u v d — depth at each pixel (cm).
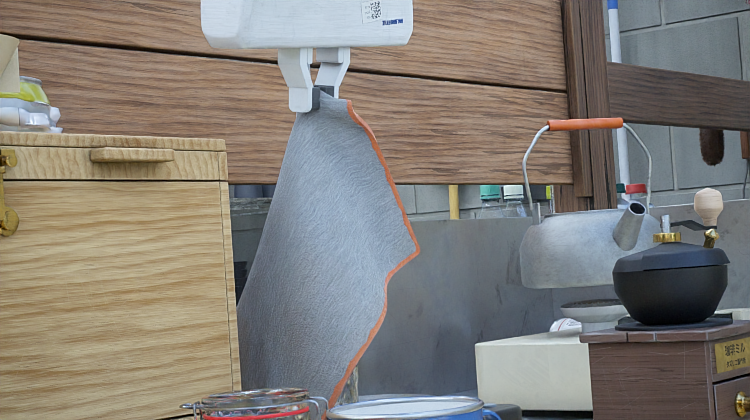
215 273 96.2
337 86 102.8
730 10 336.0
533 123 196.7
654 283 107.0
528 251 136.9
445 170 179.2
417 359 155.8
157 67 141.6
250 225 435.9
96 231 88.3
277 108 155.2
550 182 199.1
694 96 237.5
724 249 164.2
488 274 168.1
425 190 393.5
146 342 90.8
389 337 152.2
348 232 100.2
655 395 106.4
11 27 127.8
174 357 92.6
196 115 145.3
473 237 166.2
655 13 348.4
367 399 129.8
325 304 97.0
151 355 91.1
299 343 97.7
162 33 142.4
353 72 169.4
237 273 416.9
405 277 155.3
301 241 98.7
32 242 84.4
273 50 155.4
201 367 94.5
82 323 86.9
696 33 341.6
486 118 187.5
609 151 209.0
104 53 136.2
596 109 206.9
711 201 116.3
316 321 97.0
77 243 87.0
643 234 133.8
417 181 174.4
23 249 83.8
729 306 163.9
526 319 173.8
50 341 84.9
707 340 103.3
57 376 85.1
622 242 132.0
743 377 108.6
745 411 106.9
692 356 104.4
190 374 93.7
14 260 83.2
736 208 163.2
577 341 129.6
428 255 158.9
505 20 193.0
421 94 176.4
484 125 187.0
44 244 85.0
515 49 194.4
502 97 190.9
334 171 101.7
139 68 139.6
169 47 143.1
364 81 167.6
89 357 87.1
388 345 152.0
